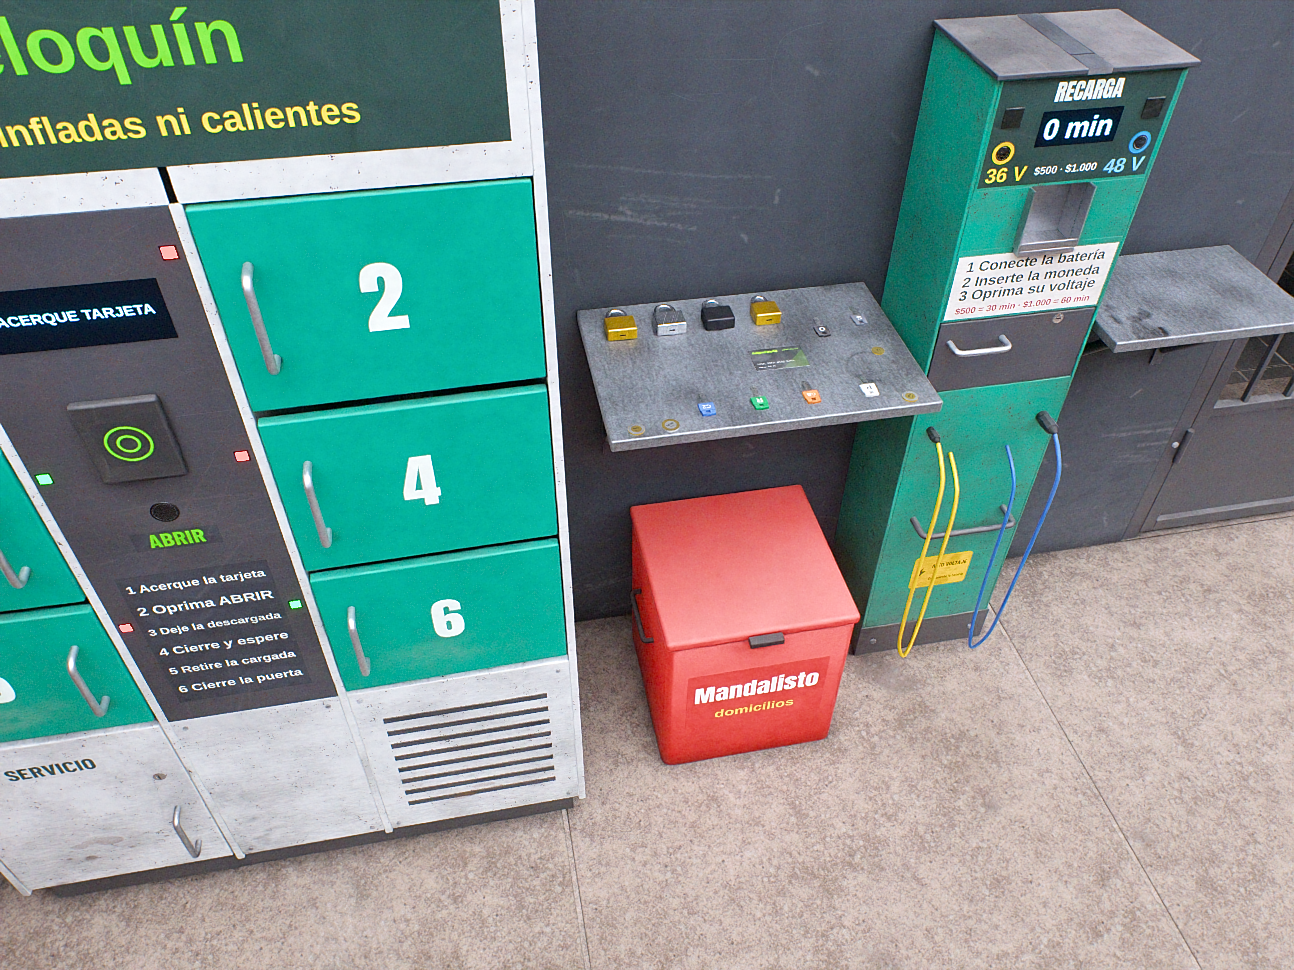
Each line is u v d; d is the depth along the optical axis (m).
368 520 1.236
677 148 1.491
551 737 1.642
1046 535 2.317
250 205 0.939
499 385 1.563
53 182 0.893
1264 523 2.438
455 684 1.497
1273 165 1.728
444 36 0.875
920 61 1.474
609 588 2.138
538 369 1.136
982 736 1.991
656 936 1.697
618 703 2.038
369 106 0.903
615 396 1.482
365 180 0.948
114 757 1.455
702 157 1.509
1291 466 2.356
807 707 1.884
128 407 1.051
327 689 1.446
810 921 1.719
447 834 1.828
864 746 1.971
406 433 1.158
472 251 1.019
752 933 1.703
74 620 1.251
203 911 1.720
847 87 1.479
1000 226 1.458
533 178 0.982
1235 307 1.675
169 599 1.264
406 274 1.021
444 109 0.918
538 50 1.355
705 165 1.518
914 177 1.571
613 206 1.534
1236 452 2.279
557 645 1.482
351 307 1.033
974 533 1.845
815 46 1.427
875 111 1.513
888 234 1.668
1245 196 1.762
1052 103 1.339
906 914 1.729
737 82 1.440
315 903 1.732
